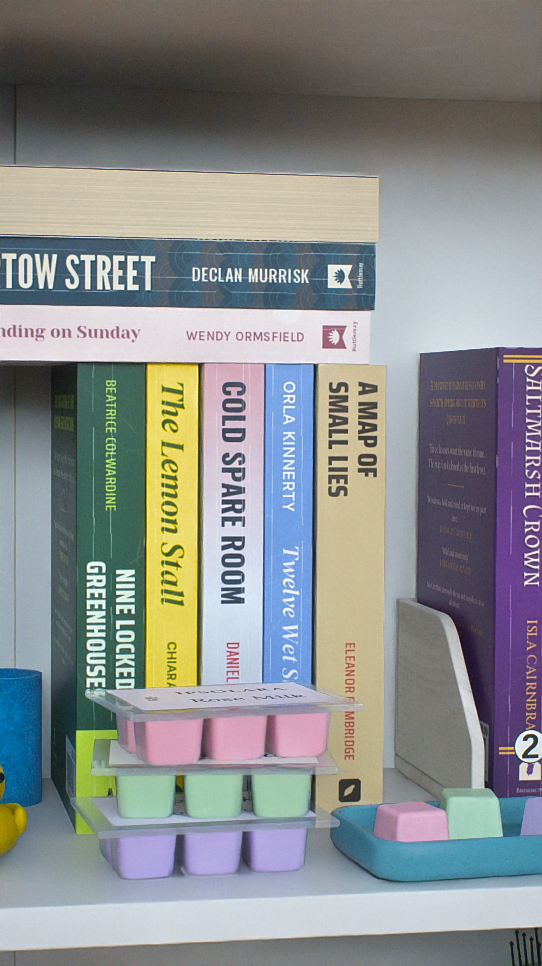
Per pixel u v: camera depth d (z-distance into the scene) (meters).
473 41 0.835
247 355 0.850
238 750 0.775
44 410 0.969
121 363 0.845
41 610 0.973
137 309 0.840
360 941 1.010
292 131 0.985
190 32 0.819
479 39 0.831
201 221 0.845
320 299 0.854
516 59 0.879
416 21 0.792
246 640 0.857
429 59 0.880
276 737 0.783
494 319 1.009
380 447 0.865
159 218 0.841
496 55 0.869
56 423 0.944
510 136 1.006
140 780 0.771
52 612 0.966
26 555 0.970
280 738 0.782
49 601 0.973
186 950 0.994
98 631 0.848
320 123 0.988
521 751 0.876
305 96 0.986
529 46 0.846
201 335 0.846
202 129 0.977
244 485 0.854
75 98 0.965
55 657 0.952
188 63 0.895
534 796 0.856
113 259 0.838
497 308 1.009
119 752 0.794
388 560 1.004
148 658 0.853
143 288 0.841
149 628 0.853
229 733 0.773
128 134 0.970
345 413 0.861
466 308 1.006
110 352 0.838
